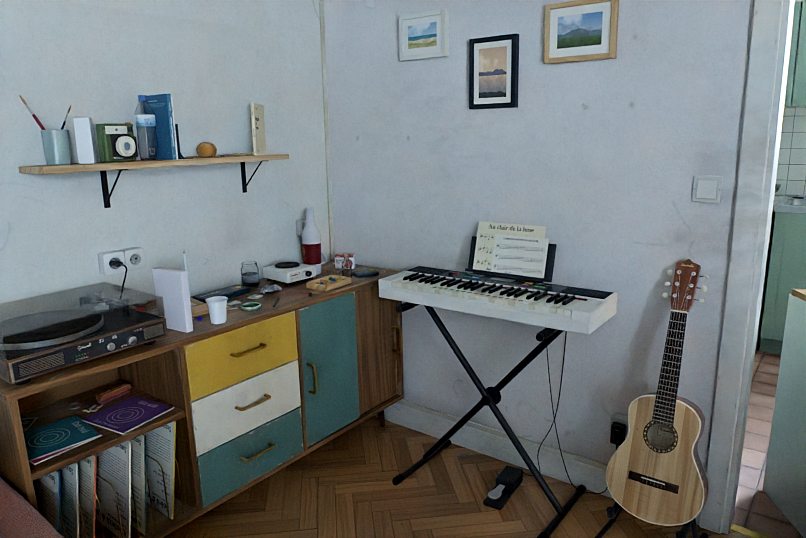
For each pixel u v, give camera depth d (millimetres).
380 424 2682
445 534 1983
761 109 1651
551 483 2261
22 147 1715
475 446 2501
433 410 2616
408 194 2485
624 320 2024
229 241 2343
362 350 2441
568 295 1913
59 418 1735
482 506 2130
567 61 1950
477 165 2260
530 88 2073
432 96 2324
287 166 2533
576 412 2200
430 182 2406
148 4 1962
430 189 2413
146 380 1891
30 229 1760
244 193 2372
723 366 1841
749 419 2720
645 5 1797
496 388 2129
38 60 1719
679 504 1774
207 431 1845
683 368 1933
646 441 1845
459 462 2422
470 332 2425
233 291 2177
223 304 1862
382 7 2387
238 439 1947
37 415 1755
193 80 2131
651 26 1798
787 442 2014
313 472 2367
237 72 2275
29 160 1735
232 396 1907
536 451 2326
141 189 2025
